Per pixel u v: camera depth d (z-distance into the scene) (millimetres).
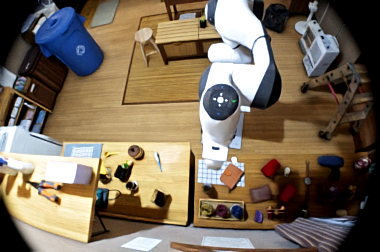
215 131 356
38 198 618
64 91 2692
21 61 2241
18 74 2216
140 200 1071
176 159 1119
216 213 906
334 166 869
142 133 2177
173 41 2050
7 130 965
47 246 431
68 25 1938
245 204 918
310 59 1928
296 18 2388
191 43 2077
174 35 2067
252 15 421
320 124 1829
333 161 866
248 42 448
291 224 645
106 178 737
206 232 831
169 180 1082
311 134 1813
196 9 2787
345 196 790
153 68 2500
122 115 2320
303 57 2145
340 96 1885
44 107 2432
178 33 2067
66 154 1271
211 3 564
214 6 552
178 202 1029
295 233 532
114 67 2649
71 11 2013
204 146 441
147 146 1185
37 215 595
